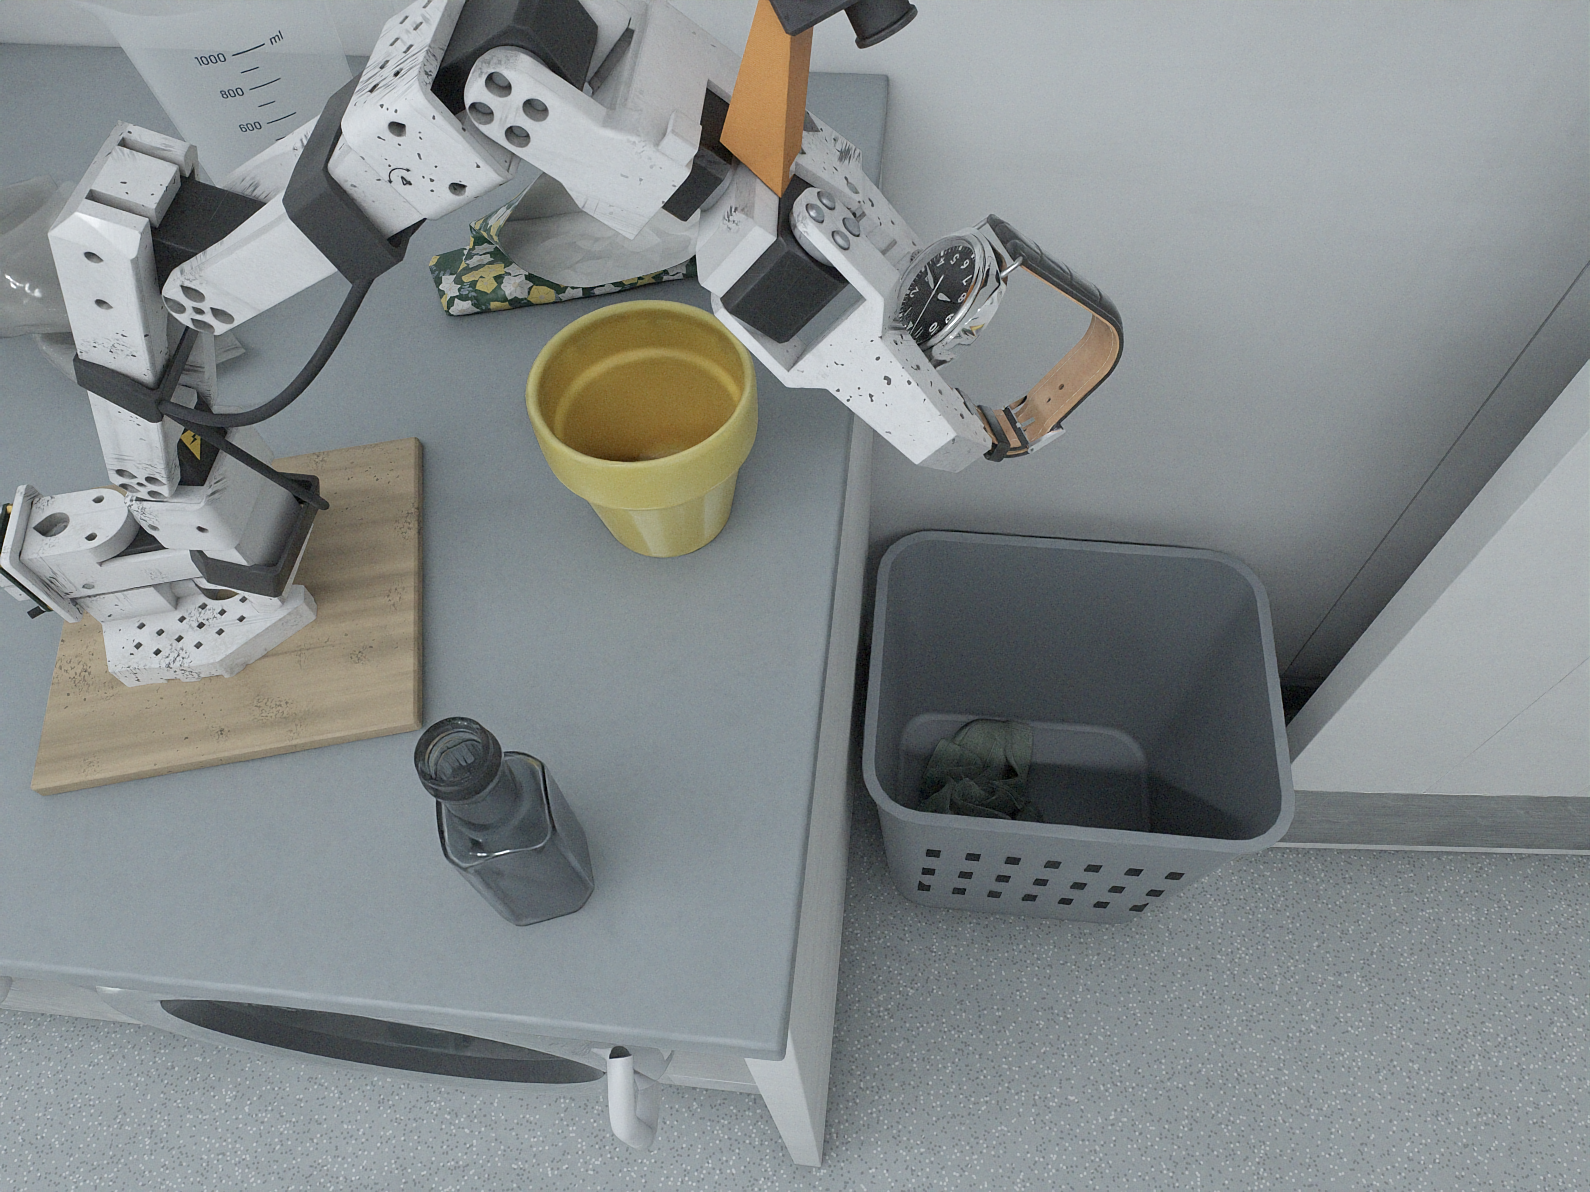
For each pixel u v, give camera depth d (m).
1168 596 1.197
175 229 0.333
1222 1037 1.268
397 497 0.571
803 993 0.594
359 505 0.569
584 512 0.575
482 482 0.588
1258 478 1.096
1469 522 0.825
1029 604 1.237
